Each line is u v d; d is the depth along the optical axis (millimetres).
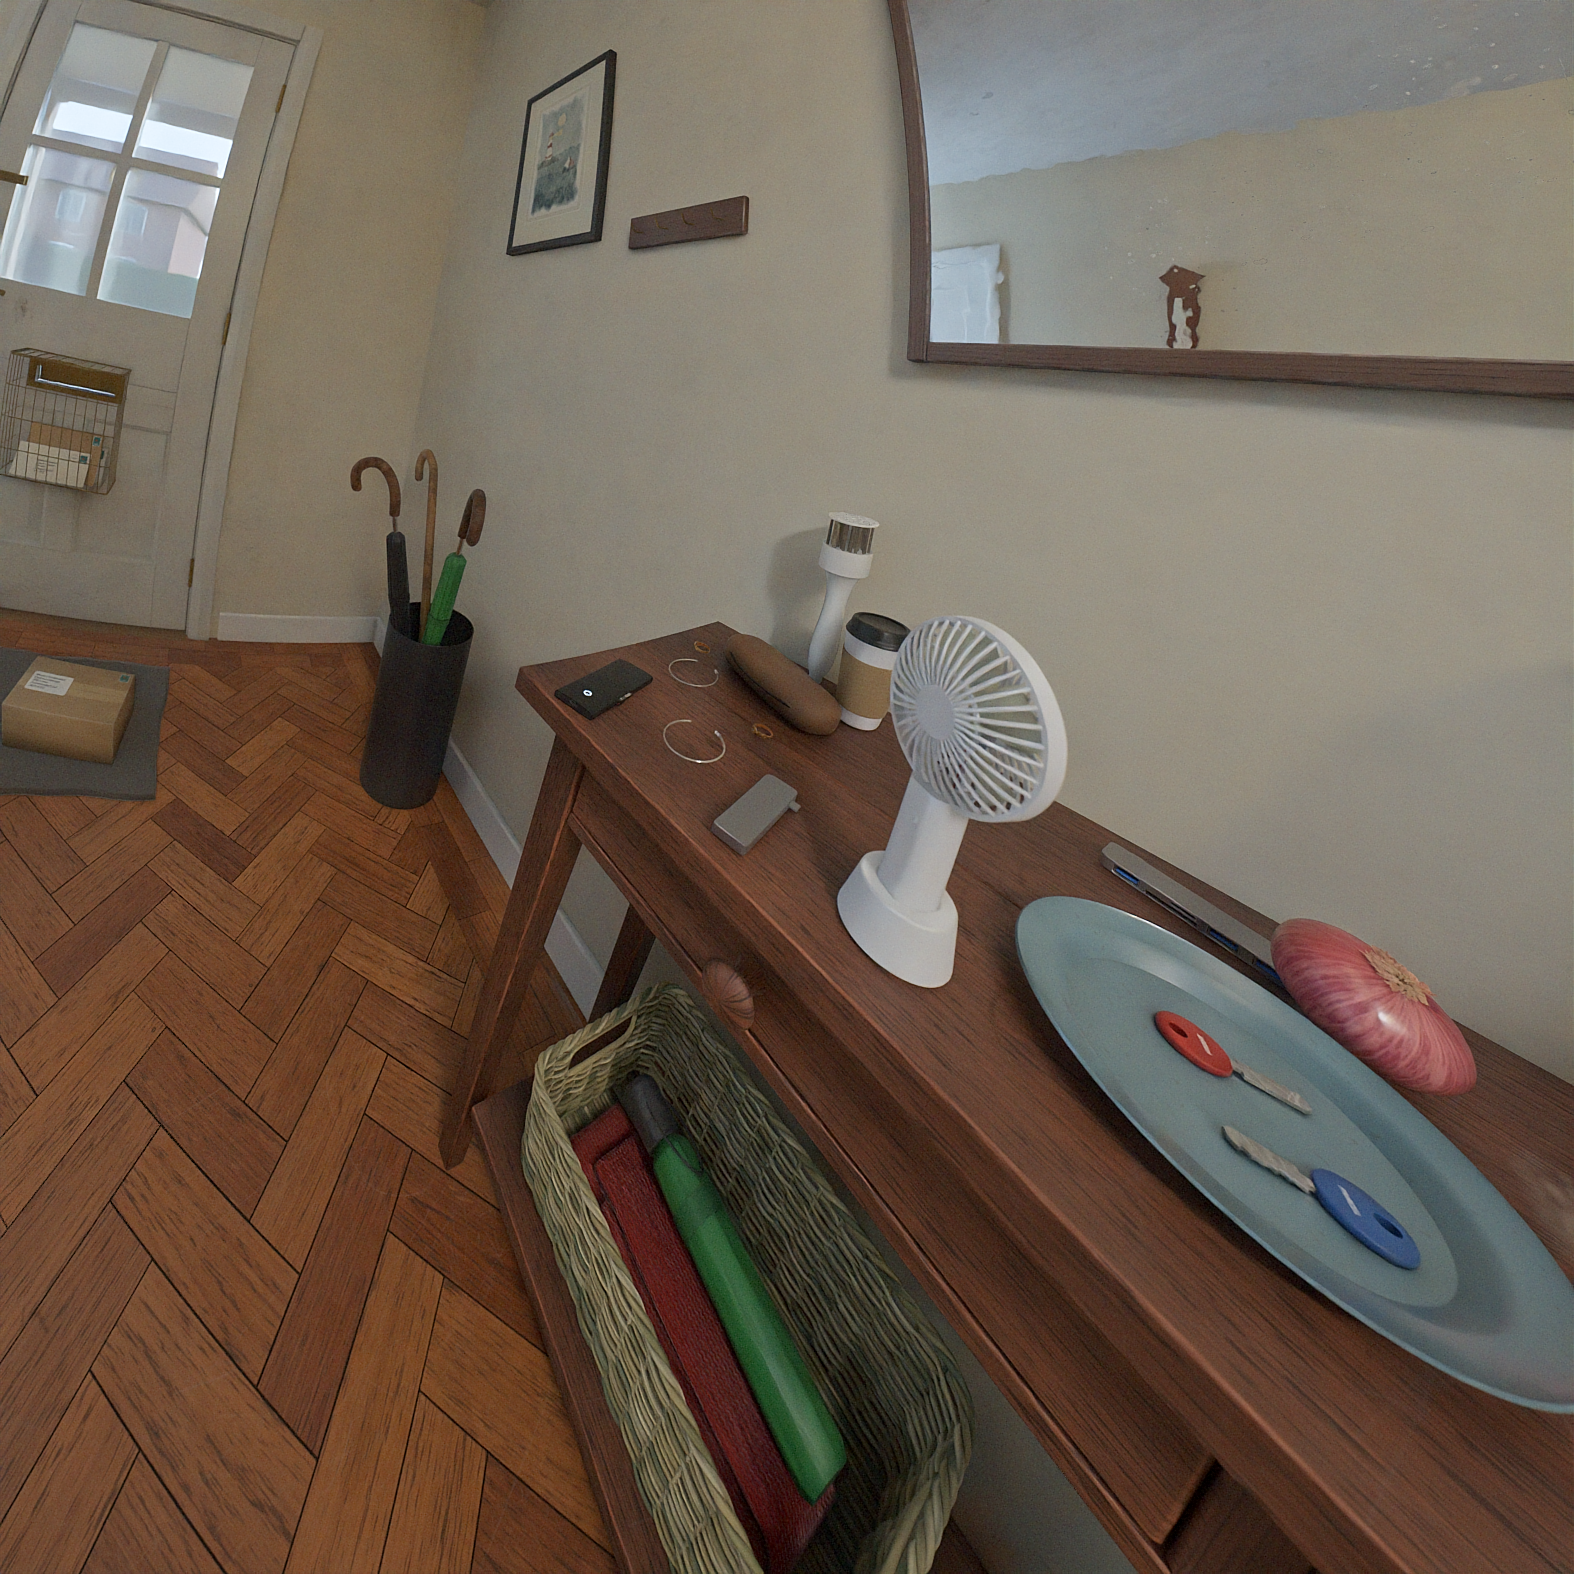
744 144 736
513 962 341
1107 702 220
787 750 317
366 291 1701
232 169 1554
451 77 1862
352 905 639
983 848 195
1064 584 272
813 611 476
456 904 666
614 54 1094
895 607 396
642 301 896
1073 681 244
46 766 750
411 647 955
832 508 497
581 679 422
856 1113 116
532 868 370
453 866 752
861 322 519
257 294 1546
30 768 730
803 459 550
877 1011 123
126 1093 314
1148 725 195
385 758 920
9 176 1281
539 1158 240
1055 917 137
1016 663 156
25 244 4545
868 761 291
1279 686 146
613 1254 160
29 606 1218
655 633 674
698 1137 261
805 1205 181
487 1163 257
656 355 837
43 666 923
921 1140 95
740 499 619
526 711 870
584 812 349
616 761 315
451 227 1808
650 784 289
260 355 1559
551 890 357
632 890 278
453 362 1568
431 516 1206
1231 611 177
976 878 177
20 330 1282
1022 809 128
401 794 895
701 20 856
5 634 1099
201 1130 299
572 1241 186
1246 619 169
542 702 406
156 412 1429
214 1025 410
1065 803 217
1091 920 130
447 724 954
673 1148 233
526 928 347
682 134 871
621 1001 402
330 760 1014
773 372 622
